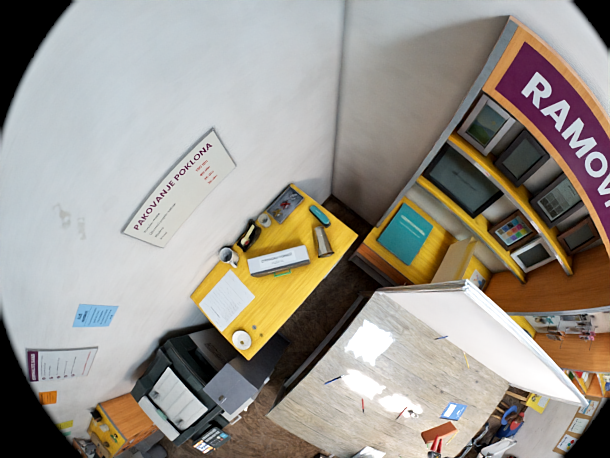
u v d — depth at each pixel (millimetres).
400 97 751
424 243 1161
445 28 384
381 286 1930
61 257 256
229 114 563
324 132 1153
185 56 315
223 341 1424
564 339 621
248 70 493
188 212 677
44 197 167
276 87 634
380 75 721
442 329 987
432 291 577
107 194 351
